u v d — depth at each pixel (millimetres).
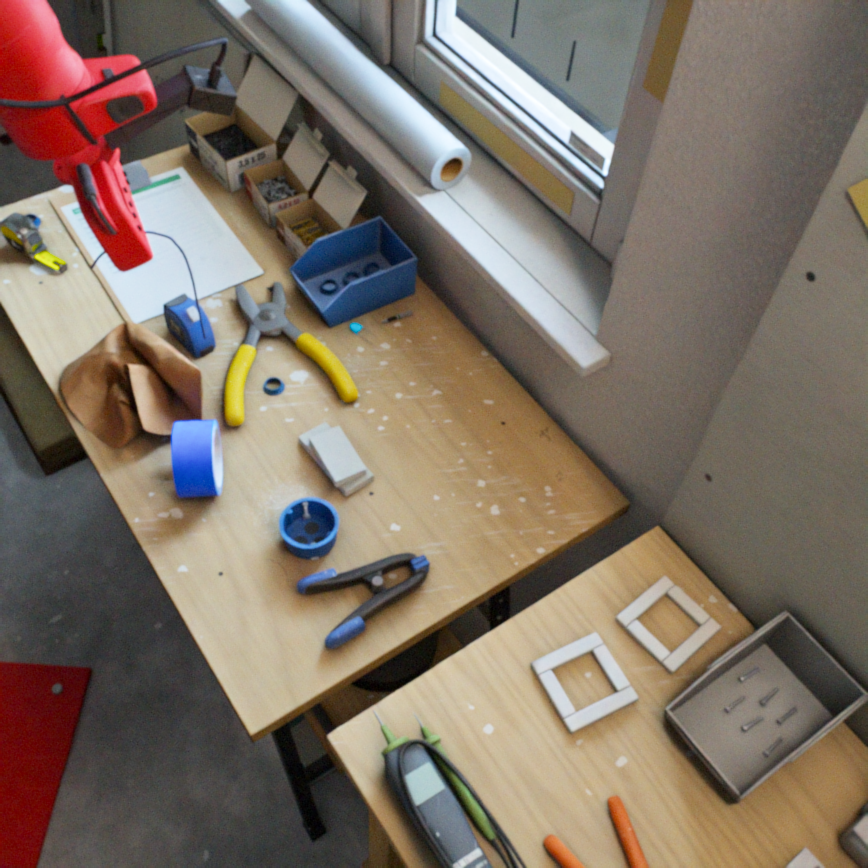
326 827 1684
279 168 1552
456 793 901
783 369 821
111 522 2034
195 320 1294
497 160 1352
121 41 2034
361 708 1594
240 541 1165
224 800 1702
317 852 1659
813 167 782
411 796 861
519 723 945
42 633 1874
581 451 1277
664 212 957
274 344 1363
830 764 938
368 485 1225
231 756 1750
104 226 815
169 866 1632
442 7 1324
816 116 758
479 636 1922
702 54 827
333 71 1384
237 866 1638
